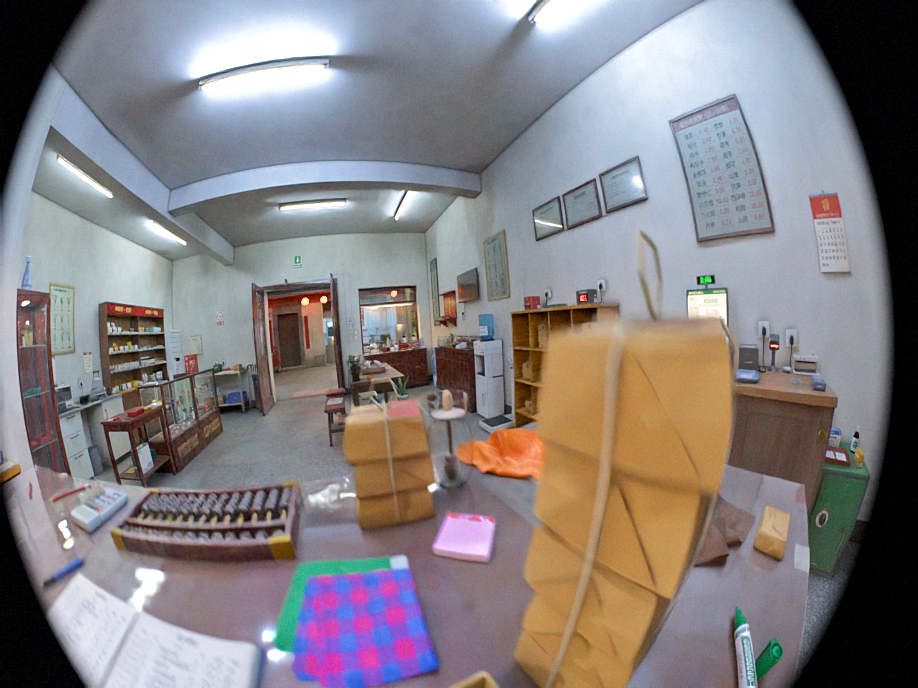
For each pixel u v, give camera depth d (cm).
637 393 8.0
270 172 258.1
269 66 121.7
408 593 22.4
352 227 535.6
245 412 442.6
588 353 10.3
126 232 197.3
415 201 456.9
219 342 455.2
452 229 488.9
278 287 506.0
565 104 197.9
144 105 70.7
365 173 308.0
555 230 247.9
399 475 36.0
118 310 193.8
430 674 14.2
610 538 8.9
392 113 227.3
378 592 22.5
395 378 314.3
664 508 7.0
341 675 13.0
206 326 439.6
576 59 145.2
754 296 76.0
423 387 595.6
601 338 9.8
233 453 265.5
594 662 8.1
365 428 35.0
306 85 160.7
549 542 12.9
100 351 157.0
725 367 5.0
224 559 22.5
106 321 163.6
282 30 98.1
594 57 136.5
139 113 72.2
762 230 61.6
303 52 125.6
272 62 121.7
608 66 137.3
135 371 248.9
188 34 52.5
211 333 445.8
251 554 24.5
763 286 68.4
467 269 448.5
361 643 16.3
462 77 185.3
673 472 6.3
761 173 51.2
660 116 112.8
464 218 439.0
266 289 497.7
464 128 263.8
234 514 31.4
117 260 192.7
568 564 11.4
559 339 12.0
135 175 115.9
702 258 111.8
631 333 8.7
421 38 139.6
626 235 172.4
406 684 13.2
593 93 163.4
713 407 5.2
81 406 91.5
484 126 260.1
